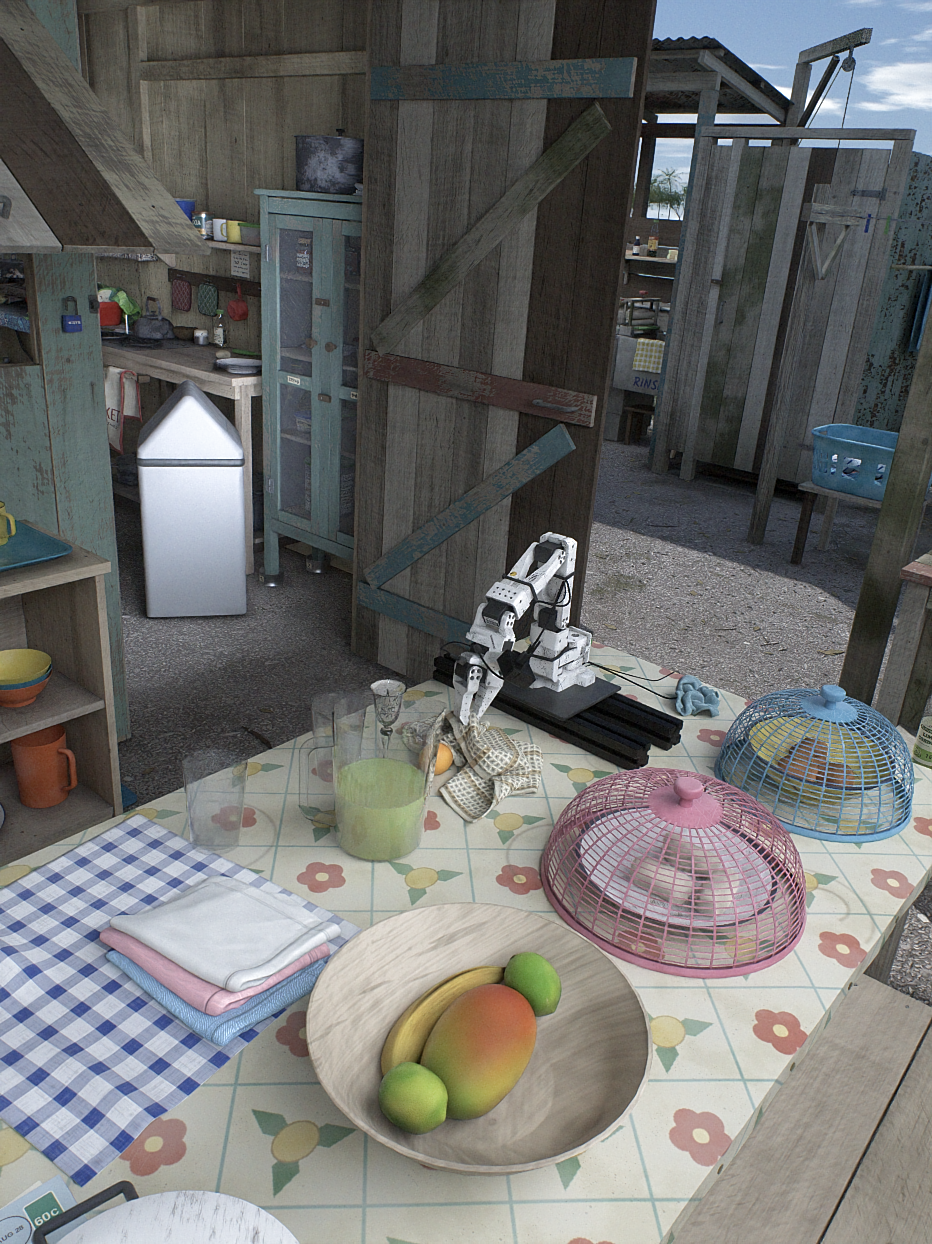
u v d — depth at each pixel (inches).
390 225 114.01
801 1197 46.39
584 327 100.50
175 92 173.53
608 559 186.52
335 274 134.37
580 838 44.48
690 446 245.61
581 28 92.44
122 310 197.23
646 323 281.51
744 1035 38.58
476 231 105.31
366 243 118.82
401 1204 31.08
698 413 241.91
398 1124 31.25
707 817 44.41
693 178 230.71
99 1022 36.85
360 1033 35.35
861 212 185.03
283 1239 26.05
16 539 89.53
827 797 52.79
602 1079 33.96
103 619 88.33
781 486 242.22
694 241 230.94
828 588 179.96
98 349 95.93
